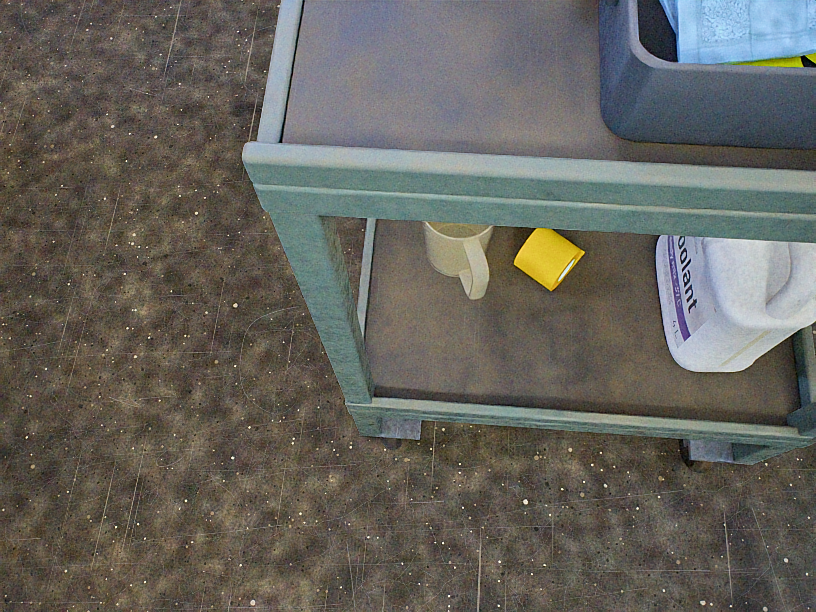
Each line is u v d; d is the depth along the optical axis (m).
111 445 1.162
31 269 1.278
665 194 0.365
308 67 0.412
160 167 1.349
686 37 0.381
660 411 0.861
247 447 1.156
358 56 0.414
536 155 0.388
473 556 1.089
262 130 0.395
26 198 1.331
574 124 0.394
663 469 1.130
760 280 0.718
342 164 0.364
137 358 1.214
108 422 1.176
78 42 1.459
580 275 0.927
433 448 1.149
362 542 1.100
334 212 0.409
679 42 0.381
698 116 0.361
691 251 0.800
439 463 1.140
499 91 0.403
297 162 0.365
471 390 0.875
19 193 1.335
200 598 1.076
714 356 0.817
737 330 0.740
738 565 1.078
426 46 0.416
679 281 0.837
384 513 1.115
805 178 0.354
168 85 1.417
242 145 1.363
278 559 1.094
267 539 1.104
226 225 1.302
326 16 0.425
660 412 0.860
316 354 1.210
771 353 0.884
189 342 1.223
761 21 0.380
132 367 1.209
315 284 0.516
